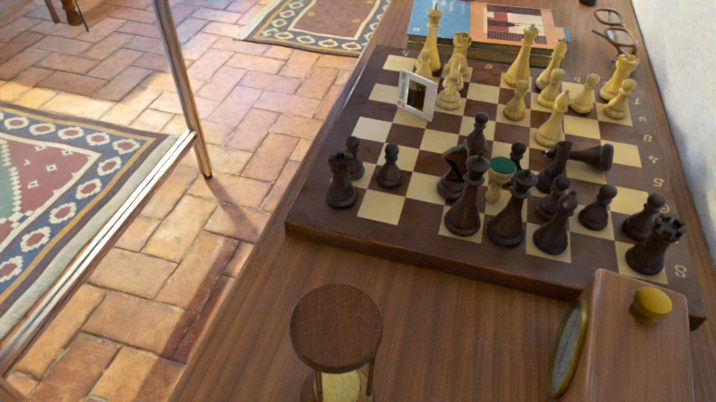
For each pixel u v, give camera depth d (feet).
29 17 8.259
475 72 2.066
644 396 0.847
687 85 1.896
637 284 1.017
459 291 1.353
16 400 3.337
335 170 1.373
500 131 1.770
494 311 1.309
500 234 1.361
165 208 5.146
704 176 1.627
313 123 6.292
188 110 4.787
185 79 4.601
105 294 4.372
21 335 3.319
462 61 1.875
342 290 0.919
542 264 1.336
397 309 1.307
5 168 5.507
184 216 5.070
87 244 4.774
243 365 1.184
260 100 6.642
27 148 5.766
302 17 8.470
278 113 6.434
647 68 2.266
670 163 1.774
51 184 5.339
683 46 2.010
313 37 7.951
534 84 2.007
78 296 4.348
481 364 1.200
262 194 5.330
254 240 4.858
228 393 1.135
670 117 1.984
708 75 1.749
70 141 5.879
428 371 1.184
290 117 6.376
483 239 1.396
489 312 1.307
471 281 1.378
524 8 2.470
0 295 4.317
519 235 1.368
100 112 6.353
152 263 4.627
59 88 6.732
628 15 2.678
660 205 1.323
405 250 1.369
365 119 1.805
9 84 6.773
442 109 1.863
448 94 1.832
